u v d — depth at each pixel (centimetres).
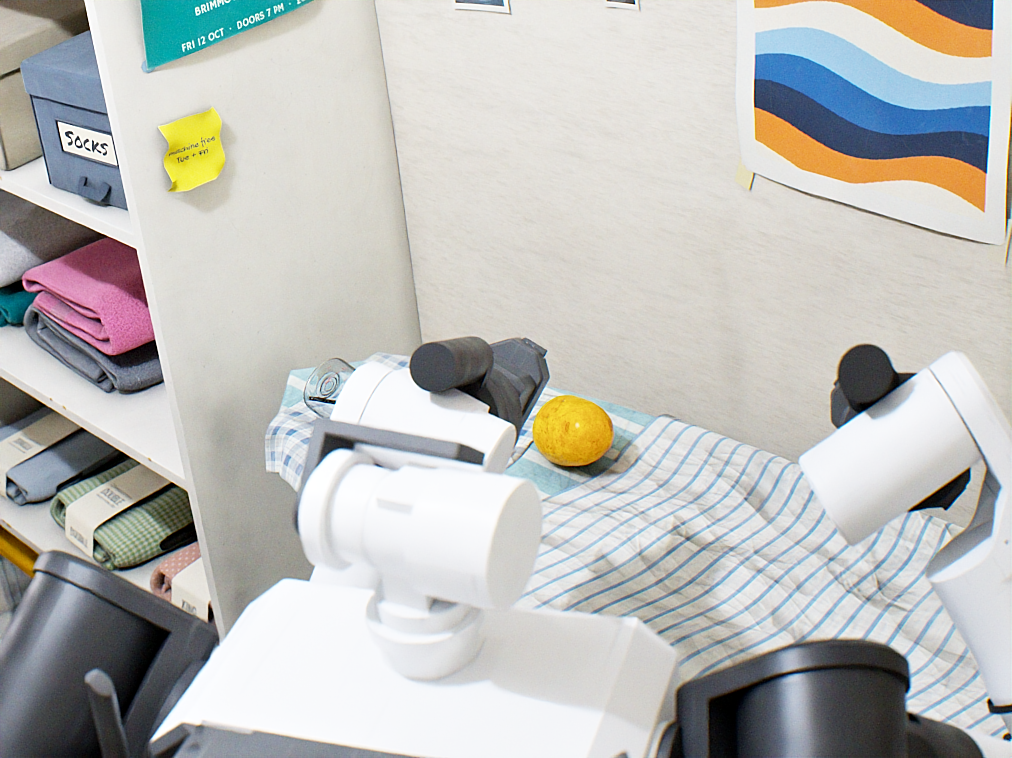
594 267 178.7
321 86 192.0
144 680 90.9
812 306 153.8
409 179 201.0
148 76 177.2
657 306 172.4
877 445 87.7
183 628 91.2
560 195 179.5
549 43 172.9
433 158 195.8
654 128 164.3
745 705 74.7
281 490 200.3
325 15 190.4
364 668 83.4
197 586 216.8
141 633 91.7
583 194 176.4
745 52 150.1
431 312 206.5
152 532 234.7
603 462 162.6
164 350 185.7
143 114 177.7
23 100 208.3
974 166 132.0
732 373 166.0
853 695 70.8
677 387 173.7
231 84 184.1
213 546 195.4
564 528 153.8
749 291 160.4
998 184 130.1
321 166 194.2
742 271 160.3
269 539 200.7
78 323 218.8
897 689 71.8
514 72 179.0
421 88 193.2
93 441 261.6
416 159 198.6
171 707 87.7
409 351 209.1
